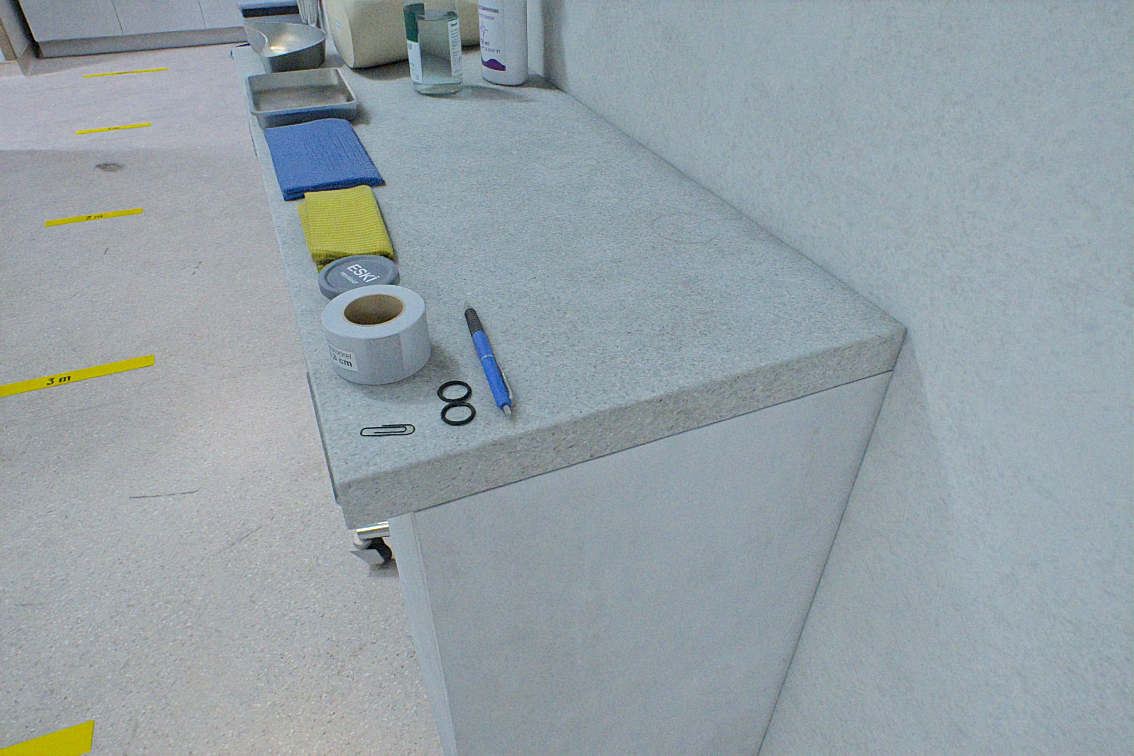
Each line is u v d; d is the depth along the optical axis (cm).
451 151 82.2
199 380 175.2
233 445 156.8
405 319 47.0
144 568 130.7
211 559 132.4
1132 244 38.4
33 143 305.3
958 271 48.8
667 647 67.1
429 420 44.8
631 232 65.9
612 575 56.5
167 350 185.1
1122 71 36.9
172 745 105.5
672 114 77.3
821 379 52.9
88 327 193.4
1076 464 44.2
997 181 44.6
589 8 89.2
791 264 61.2
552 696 63.7
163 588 127.3
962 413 51.2
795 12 57.1
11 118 331.2
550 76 105.5
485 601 51.9
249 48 120.0
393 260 60.9
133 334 190.9
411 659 116.7
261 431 160.5
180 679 113.7
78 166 285.0
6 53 377.2
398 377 47.7
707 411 49.7
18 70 383.1
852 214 56.5
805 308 55.6
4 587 127.2
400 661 116.4
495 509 46.7
